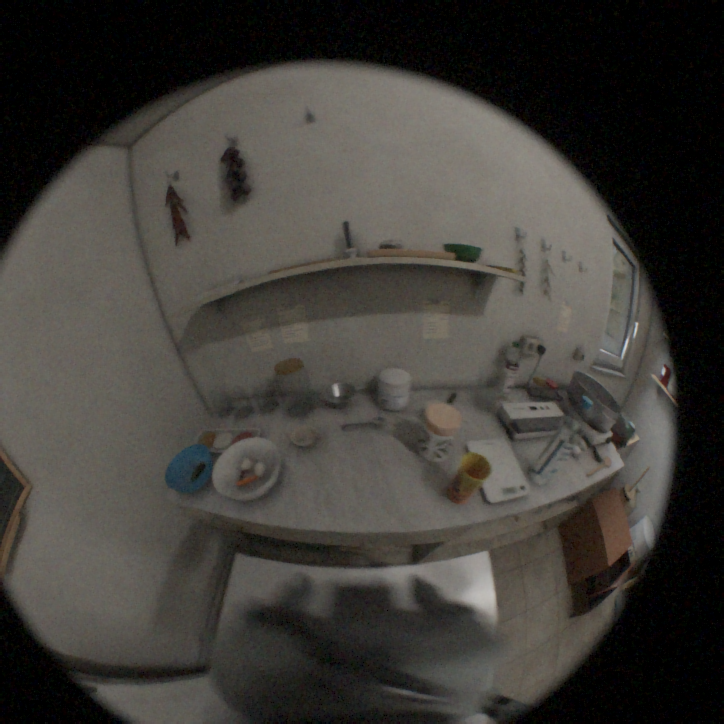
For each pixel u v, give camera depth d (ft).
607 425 0.745
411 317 2.057
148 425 2.238
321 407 2.695
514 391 2.202
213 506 1.767
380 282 1.860
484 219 0.982
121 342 1.698
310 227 1.532
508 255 1.153
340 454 2.040
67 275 0.604
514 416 1.629
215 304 2.146
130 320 1.768
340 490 1.726
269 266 1.875
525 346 1.712
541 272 1.051
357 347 2.441
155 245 1.548
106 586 0.945
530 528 2.359
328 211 1.384
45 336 0.597
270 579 1.108
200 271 1.905
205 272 1.919
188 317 2.363
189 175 0.887
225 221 1.465
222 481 1.855
